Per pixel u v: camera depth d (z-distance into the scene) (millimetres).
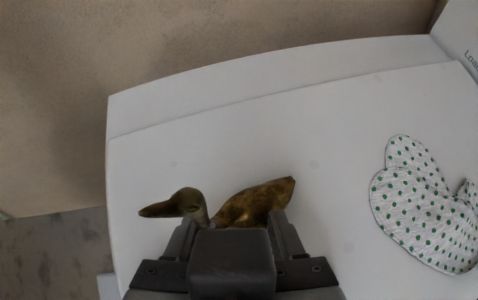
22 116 457
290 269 87
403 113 238
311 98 256
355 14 475
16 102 417
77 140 604
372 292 158
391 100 248
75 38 365
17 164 593
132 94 310
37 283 231
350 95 255
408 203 187
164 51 463
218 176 223
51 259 250
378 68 300
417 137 222
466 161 199
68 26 338
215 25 442
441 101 242
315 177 214
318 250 184
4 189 679
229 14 428
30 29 303
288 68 307
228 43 488
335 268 174
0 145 497
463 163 199
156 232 202
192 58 498
